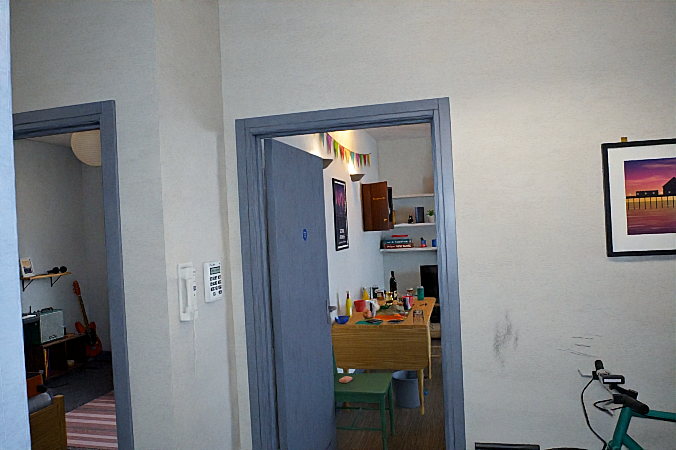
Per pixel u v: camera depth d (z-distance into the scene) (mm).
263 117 2373
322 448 3036
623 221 2025
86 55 1979
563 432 2100
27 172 5551
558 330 2100
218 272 2258
